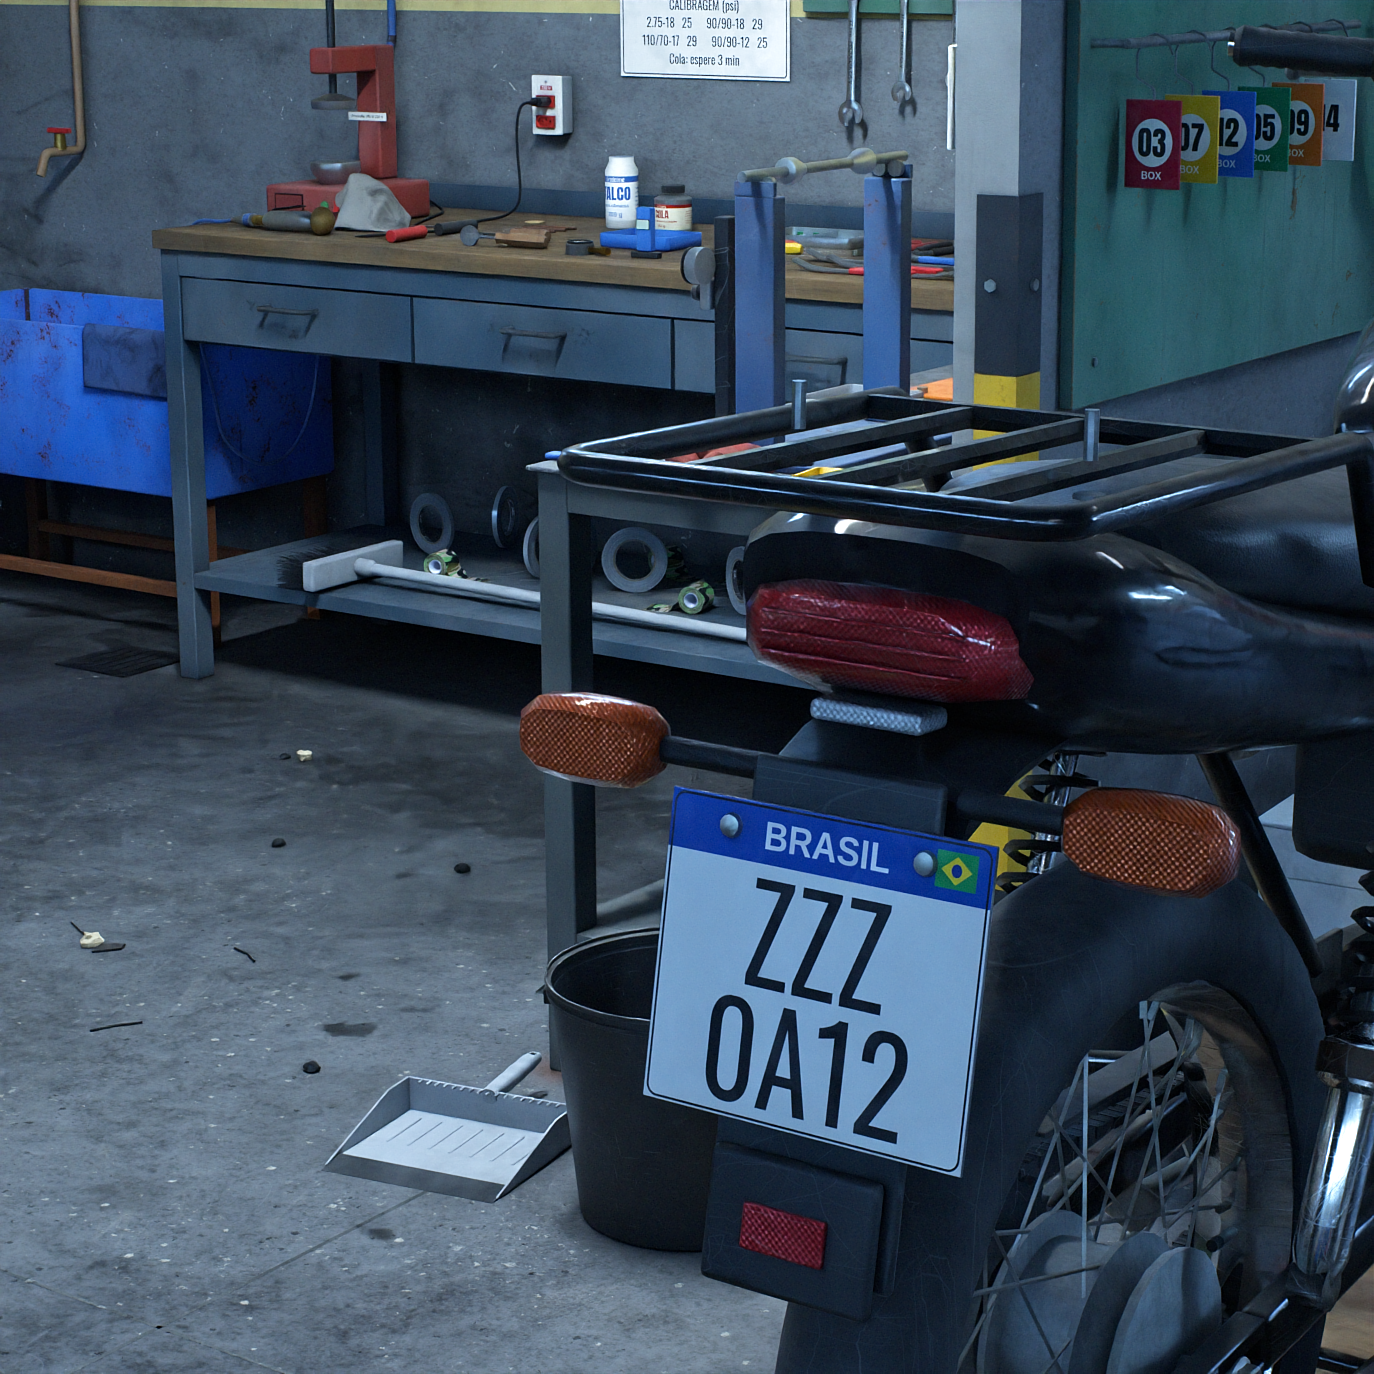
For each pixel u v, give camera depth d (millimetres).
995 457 1690
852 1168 1622
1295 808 2182
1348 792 2150
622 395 6308
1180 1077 2169
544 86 6211
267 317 5953
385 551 6151
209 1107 4048
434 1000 4436
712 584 6074
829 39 5847
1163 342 3703
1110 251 3564
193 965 4590
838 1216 1613
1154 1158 2190
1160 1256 1889
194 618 6239
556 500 3960
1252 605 1698
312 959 4612
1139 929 1825
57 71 7064
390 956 4622
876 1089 1599
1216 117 3571
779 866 1630
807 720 5925
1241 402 3940
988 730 1661
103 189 7055
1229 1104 2067
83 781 5555
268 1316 3448
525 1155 3874
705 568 6219
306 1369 3323
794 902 1626
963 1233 1695
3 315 7137
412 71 6455
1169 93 3628
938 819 1589
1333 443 1683
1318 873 3752
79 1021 4363
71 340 6540
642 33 6089
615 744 1697
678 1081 1671
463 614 5838
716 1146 1658
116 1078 4151
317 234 5962
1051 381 3530
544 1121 3942
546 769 1732
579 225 6081
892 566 1615
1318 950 2334
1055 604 1576
